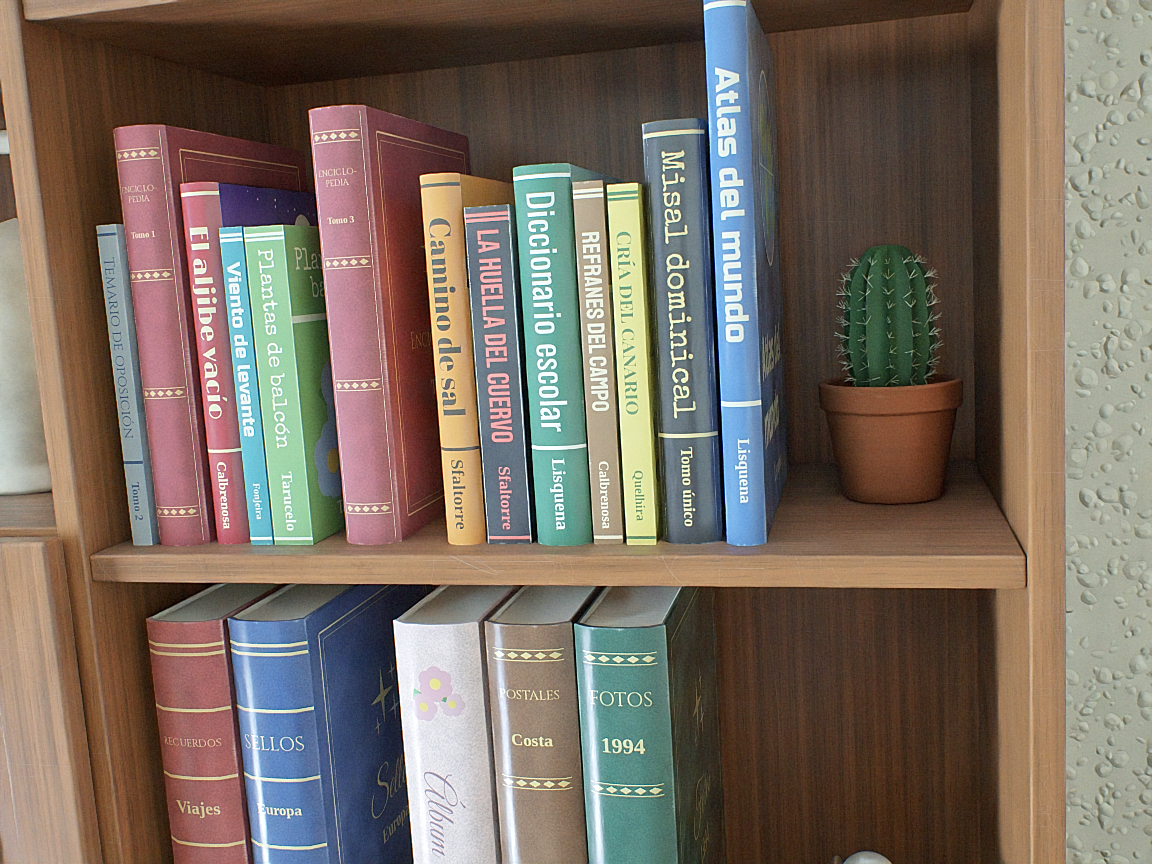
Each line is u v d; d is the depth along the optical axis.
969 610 0.881
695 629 0.787
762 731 0.934
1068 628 0.875
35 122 0.686
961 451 0.865
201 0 0.655
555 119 0.899
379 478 0.696
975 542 0.621
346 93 0.936
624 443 0.655
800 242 0.870
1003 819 0.733
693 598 0.781
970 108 0.828
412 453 0.727
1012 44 0.594
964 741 0.896
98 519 0.733
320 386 0.727
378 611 0.839
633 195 0.632
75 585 0.723
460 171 0.826
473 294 0.665
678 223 0.630
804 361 0.882
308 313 0.714
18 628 0.714
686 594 0.752
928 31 0.827
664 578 0.636
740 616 0.924
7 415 0.832
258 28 0.733
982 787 0.873
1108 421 0.846
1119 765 0.881
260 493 0.716
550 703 0.693
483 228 0.657
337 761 0.769
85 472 0.722
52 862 0.735
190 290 0.721
